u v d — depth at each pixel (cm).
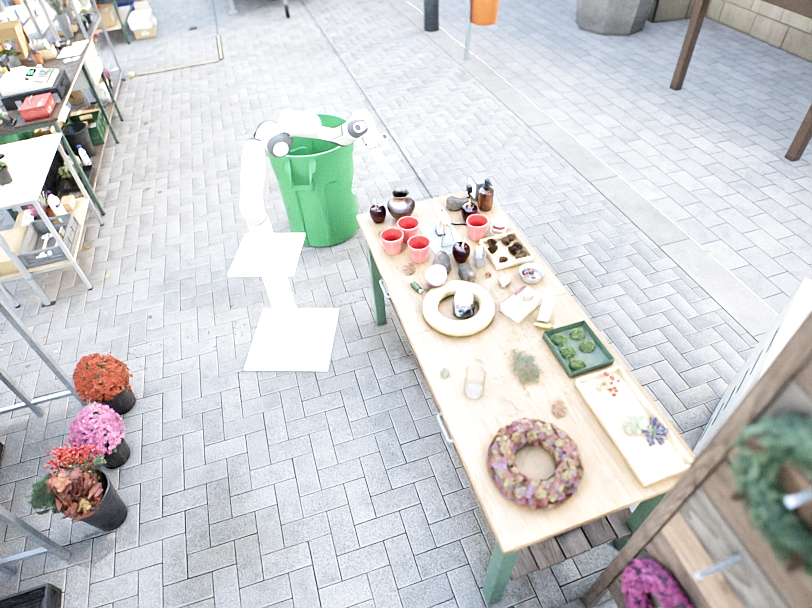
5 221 418.9
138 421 276.0
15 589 215.4
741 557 108.6
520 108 527.4
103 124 478.9
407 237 245.5
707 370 286.8
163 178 455.5
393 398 281.4
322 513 237.6
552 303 201.8
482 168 445.9
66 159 363.1
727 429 103.5
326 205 348.9
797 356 83.4
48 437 270.2
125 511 236.7
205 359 305.5
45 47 440.0
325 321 321.9
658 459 165.0
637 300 327.4
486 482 162.7
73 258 334.1
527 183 427.8
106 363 260.5
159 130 525.5
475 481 163.0
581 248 365.5
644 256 357.3
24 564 223.1
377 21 752.5
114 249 384.8
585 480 161.8
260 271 254.4
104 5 737.9
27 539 231.2
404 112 529.1
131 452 262.7
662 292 331.7
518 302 211.4
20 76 368.6
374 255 243.5
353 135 238.1
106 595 213.8
